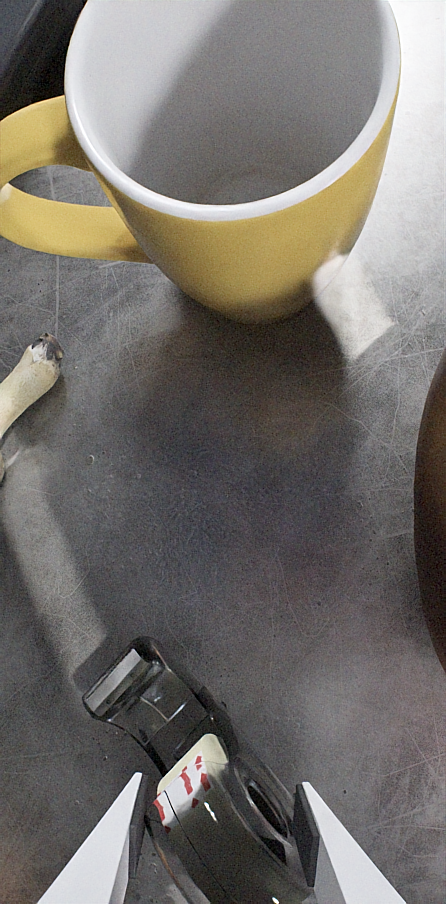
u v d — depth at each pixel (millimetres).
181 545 234
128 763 227
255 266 155
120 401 246
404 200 237
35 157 155
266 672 223
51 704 235
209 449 237
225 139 230
